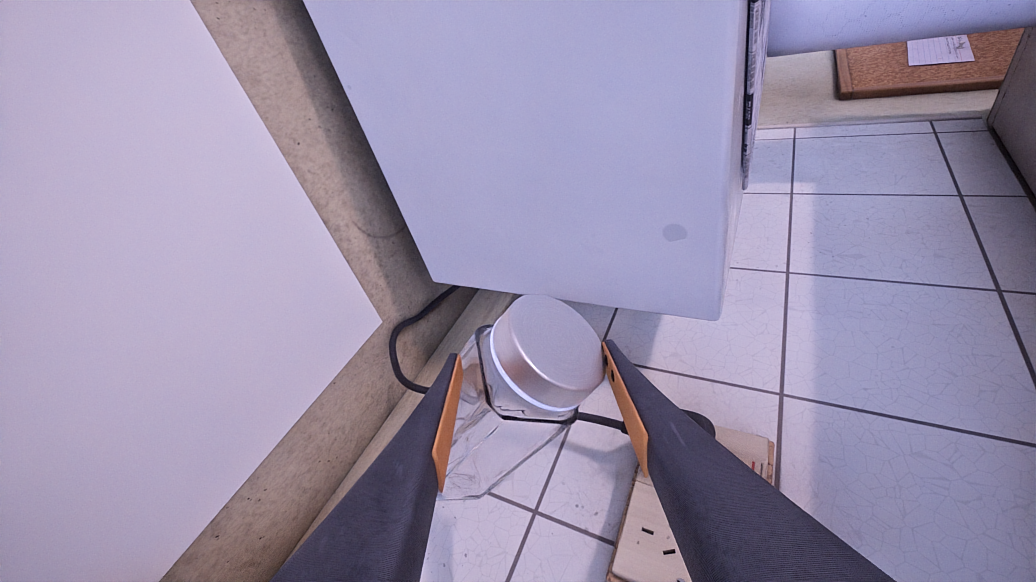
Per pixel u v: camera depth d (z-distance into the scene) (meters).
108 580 0.241
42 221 0.204
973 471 0.283
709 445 0.111
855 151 0.579
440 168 0.331
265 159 0.292
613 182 0.274
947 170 0.506
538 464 0.359
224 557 0.297
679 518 0.097
